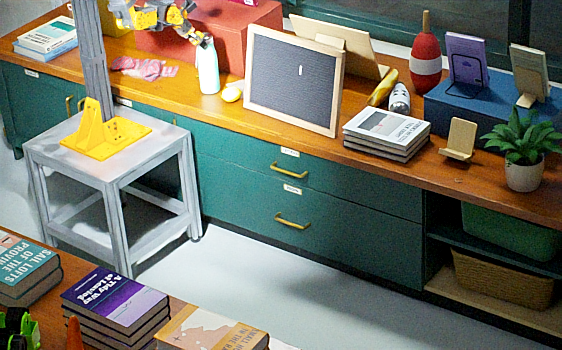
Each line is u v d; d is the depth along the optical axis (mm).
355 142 3799
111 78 4349
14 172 4878
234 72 4309
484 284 3810
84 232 4472
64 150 4074
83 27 3871
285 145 3918
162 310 2695
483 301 3816
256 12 4316
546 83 3672
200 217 4485
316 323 3932
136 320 2615
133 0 3747
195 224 4323
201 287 4137
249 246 4330
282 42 3913
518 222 3588
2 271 2858
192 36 4035
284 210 4102
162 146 4057
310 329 3907
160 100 4181
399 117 3832
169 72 4355
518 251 3655
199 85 4260
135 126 4168
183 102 4157
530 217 3461
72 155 4042
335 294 4058
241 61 4262
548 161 3683
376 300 4017
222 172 4198
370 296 4038
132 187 4468
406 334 3857
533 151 3419
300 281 4133
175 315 2624
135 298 2681
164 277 4200
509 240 3655
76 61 4488
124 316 2627
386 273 3955
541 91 3701
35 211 4617
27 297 2864
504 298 3800
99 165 3974
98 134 4053
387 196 3782
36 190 4208
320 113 3891
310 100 3903
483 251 3696
